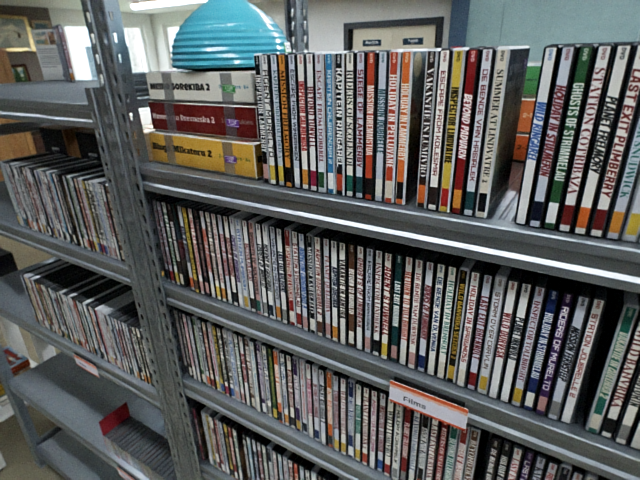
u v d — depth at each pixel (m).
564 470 0.584
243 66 0.692
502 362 0.573
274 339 0.793
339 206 0.604
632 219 0.438
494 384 0.591
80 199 1.011
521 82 0.537
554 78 0.435
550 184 0.478
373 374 0.693
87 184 0.970
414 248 0.614
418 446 0.718
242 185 0.690
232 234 0.769
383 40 5.267
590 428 0.542
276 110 0.622
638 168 0.420
